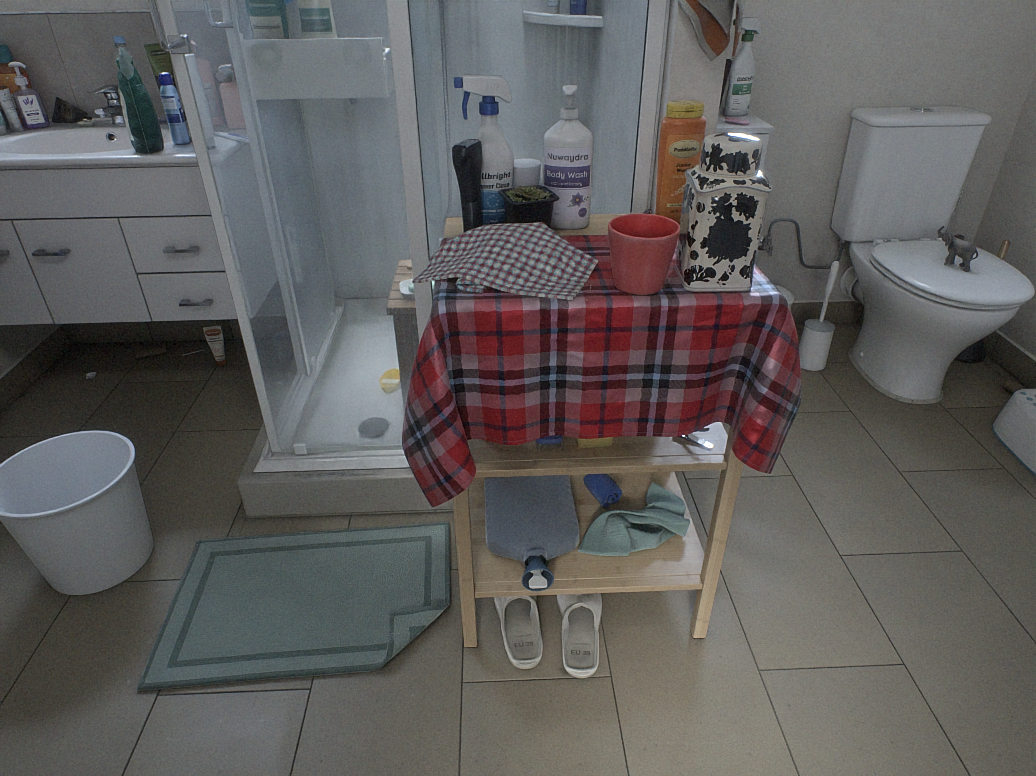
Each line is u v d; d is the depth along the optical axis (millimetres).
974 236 2519
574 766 1238
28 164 1775
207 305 1994
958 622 1494
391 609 1530
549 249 1094
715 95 1277
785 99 2234
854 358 2432
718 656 1428
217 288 1997
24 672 1411
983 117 2112
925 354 2108
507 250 1094
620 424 1135
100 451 1667
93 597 1574
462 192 1187
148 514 1805
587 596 1472
